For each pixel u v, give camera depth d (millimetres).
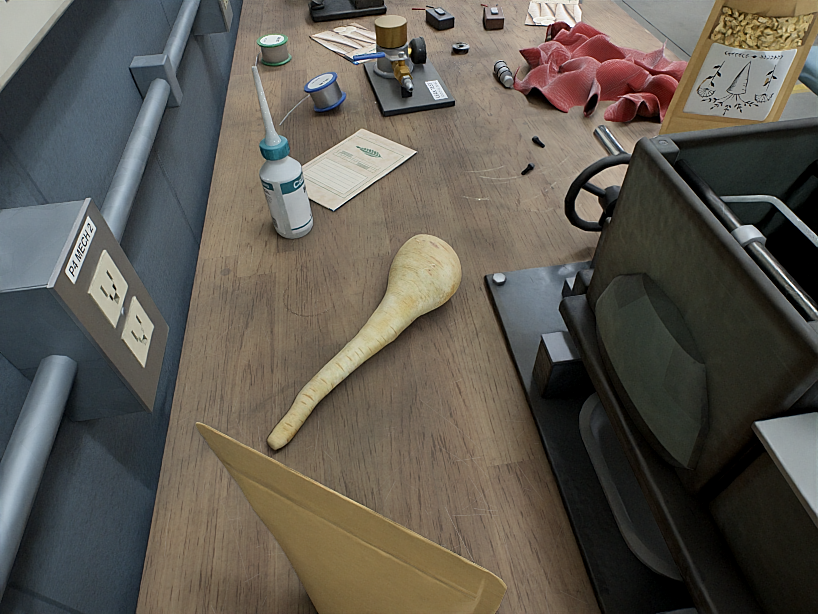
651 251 305
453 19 970
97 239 289
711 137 306
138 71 490
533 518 377
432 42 942
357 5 1023
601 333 355
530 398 434
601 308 358
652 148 296
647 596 334
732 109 647
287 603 346
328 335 496
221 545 372
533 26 975
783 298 217
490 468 403
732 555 283
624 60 761
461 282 538
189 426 436
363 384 458
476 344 484
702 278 262
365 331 459
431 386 455
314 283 543
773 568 248
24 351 272
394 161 685
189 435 430
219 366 476
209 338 499
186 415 443
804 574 229
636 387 314
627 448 332
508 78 803
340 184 654
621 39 924
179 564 364
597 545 356
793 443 215
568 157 683
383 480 400
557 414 423
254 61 912
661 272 297
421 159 691
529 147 702
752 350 234
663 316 290
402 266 476
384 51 807
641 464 321
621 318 325
